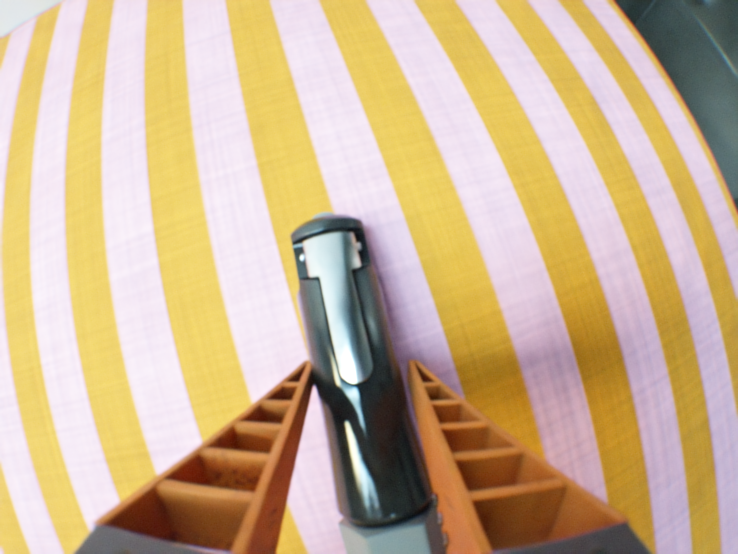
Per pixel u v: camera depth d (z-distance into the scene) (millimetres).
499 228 163
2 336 142
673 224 169
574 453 144
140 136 166
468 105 175
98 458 135
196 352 147
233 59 177
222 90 173
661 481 141
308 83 175
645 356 154
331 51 179
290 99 172
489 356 152
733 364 154
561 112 178
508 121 175
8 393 137
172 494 58
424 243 160
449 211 163
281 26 183
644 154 177
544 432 146
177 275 153
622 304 158
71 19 187
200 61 177
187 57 177
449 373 150
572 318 156
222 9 186
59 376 141
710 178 178
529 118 176
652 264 163
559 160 172
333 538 134
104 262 153
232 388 145
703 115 520
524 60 185
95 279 151
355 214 161
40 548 120
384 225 161
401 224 161
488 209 164
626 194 170
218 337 149
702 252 167
